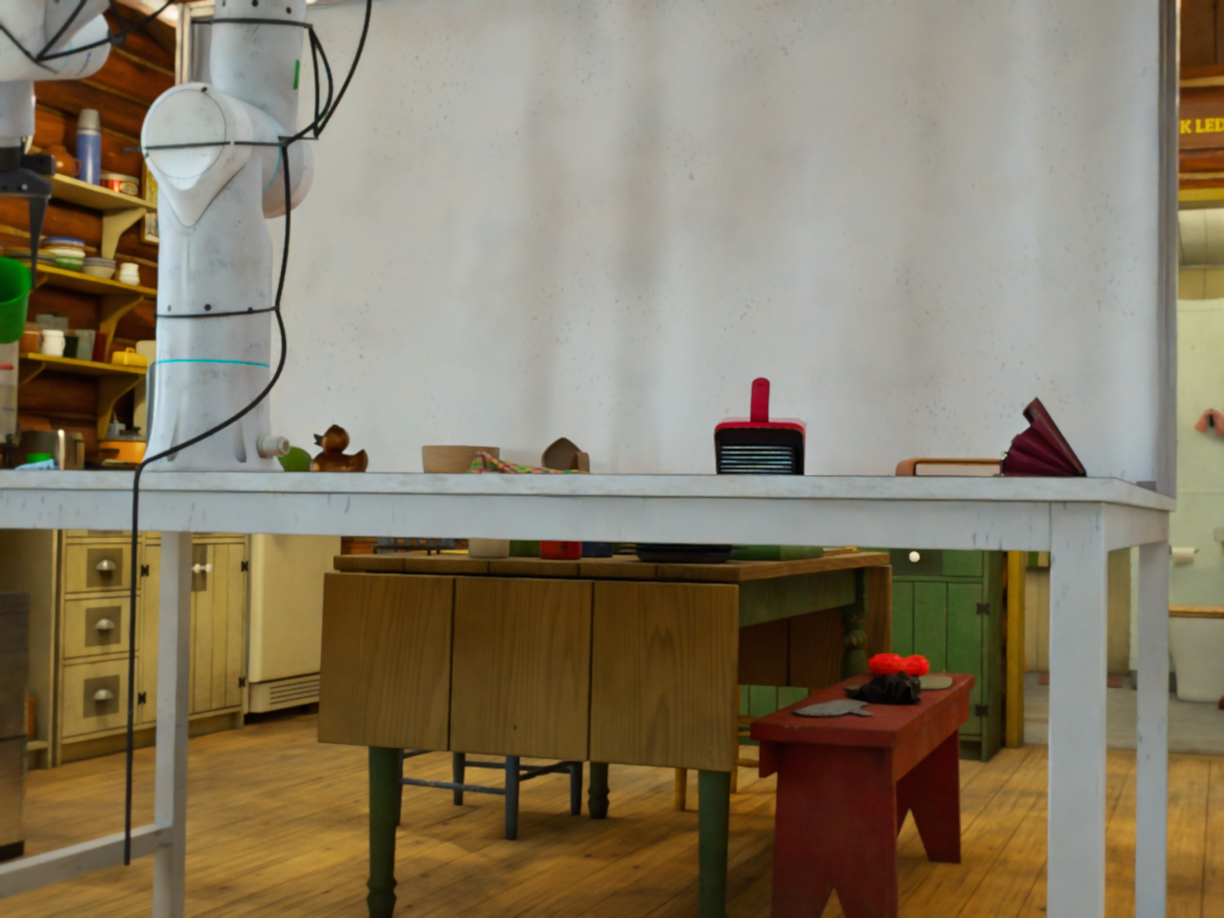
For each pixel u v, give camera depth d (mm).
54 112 6280
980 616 5765
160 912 3221
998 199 2765
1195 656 7721
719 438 2054
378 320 3167
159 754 3234
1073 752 1427
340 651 3298
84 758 5489
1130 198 2684
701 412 2924
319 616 6744
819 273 2862
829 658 4488
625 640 3093
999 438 2749
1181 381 8250
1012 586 6121
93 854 2994
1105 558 1444
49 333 5899
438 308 3137
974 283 2776
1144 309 2662
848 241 2838
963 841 4324
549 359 3042
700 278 2933
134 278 6353
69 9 1940
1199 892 3763
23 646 3953
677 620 3060
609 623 3106
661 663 3065
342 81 3212
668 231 2969
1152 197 2663
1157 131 2664
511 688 3165
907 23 2815
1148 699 2578
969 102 2787
